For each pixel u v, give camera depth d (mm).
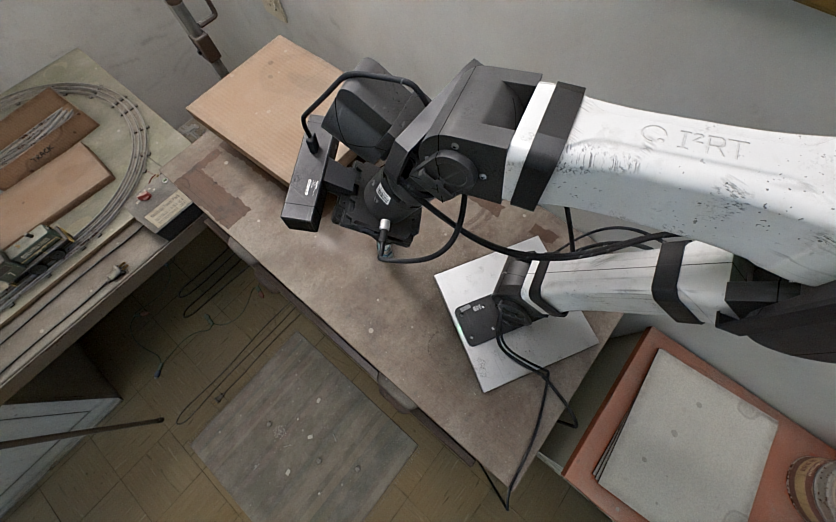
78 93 975
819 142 155
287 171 540
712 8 274
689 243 259
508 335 527
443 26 464
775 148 156
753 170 154
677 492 565
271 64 629
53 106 943
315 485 1214
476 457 475
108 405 1313
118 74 1183
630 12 312
